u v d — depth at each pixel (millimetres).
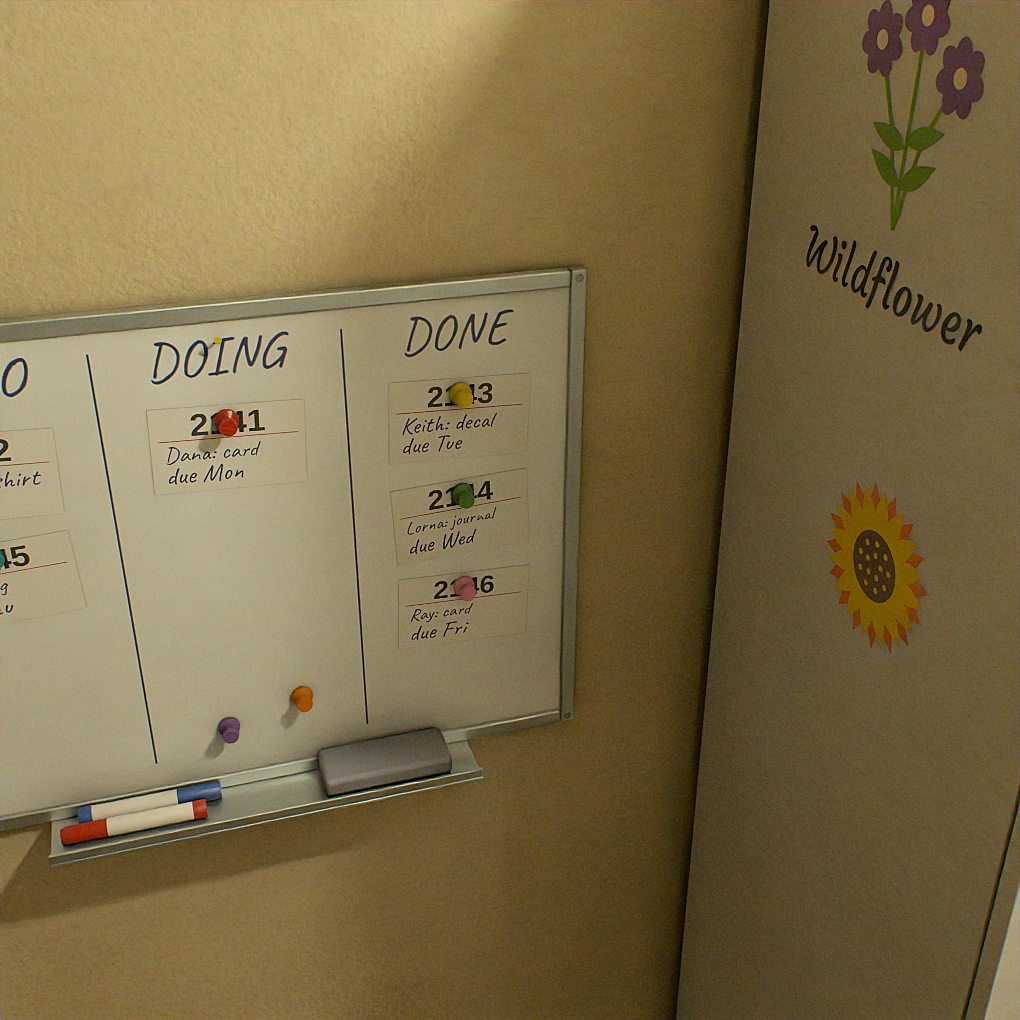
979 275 778
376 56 924
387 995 1380
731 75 1015
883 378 896
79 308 941
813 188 952
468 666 1198
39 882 1168
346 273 992
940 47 783
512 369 1067
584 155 1008
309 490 1061
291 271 978
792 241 993
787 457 1051
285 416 1023
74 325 934
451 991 1409
